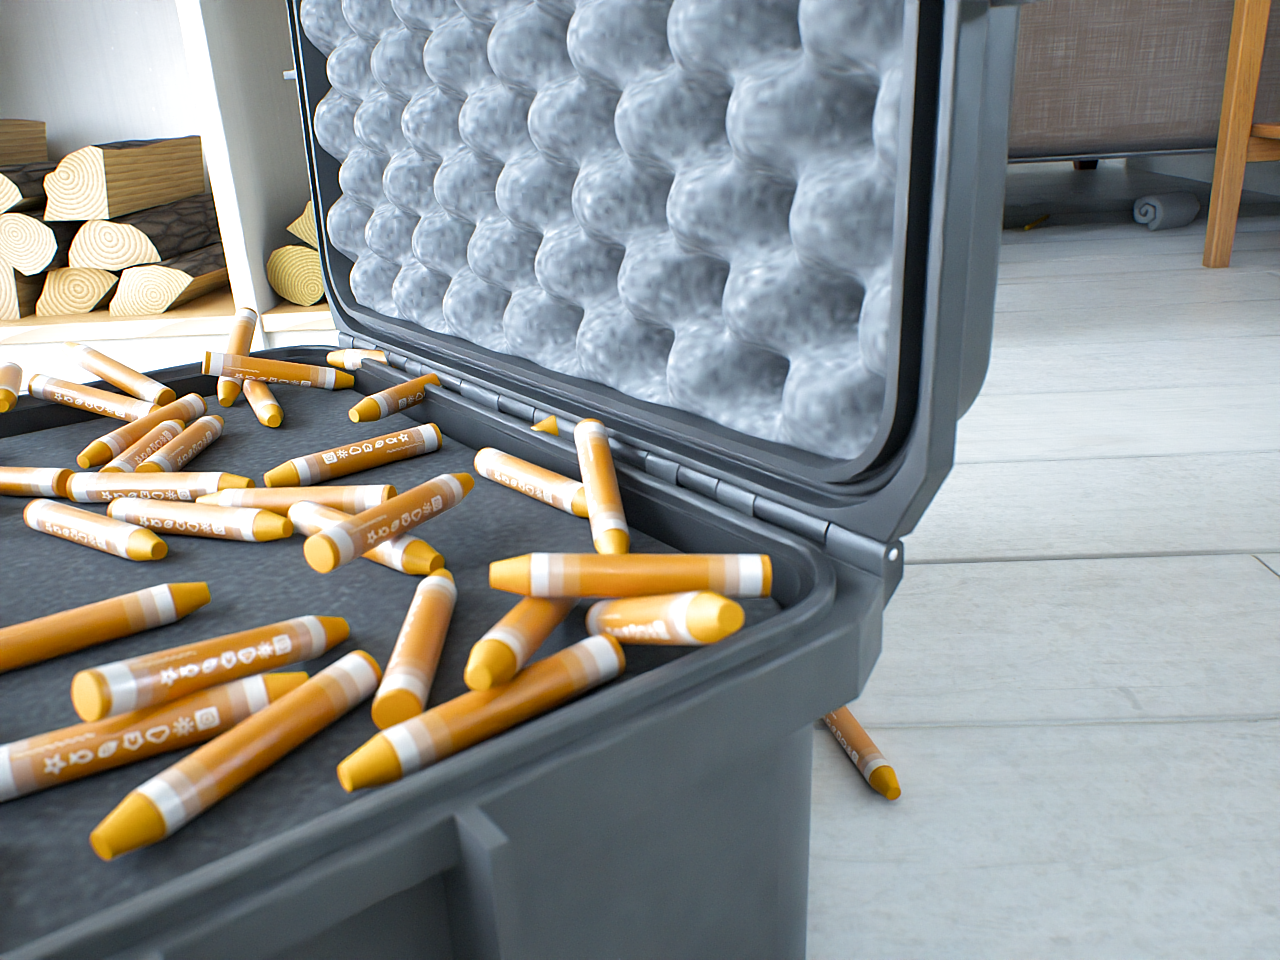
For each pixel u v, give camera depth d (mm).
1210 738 416
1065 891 344
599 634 253
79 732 225
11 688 267
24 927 187
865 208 264
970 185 235
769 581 260
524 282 420
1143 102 1385
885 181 261
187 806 207
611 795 217
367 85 495
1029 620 512
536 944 234
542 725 210
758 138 279
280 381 507
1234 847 359
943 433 253
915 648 493
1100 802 384
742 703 235
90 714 221
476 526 349
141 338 1036
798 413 288
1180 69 1367
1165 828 369
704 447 332
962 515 636
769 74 279
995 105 254
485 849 185
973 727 435
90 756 224
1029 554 580
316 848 184
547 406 397
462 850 196
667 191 347
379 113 479
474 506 366
